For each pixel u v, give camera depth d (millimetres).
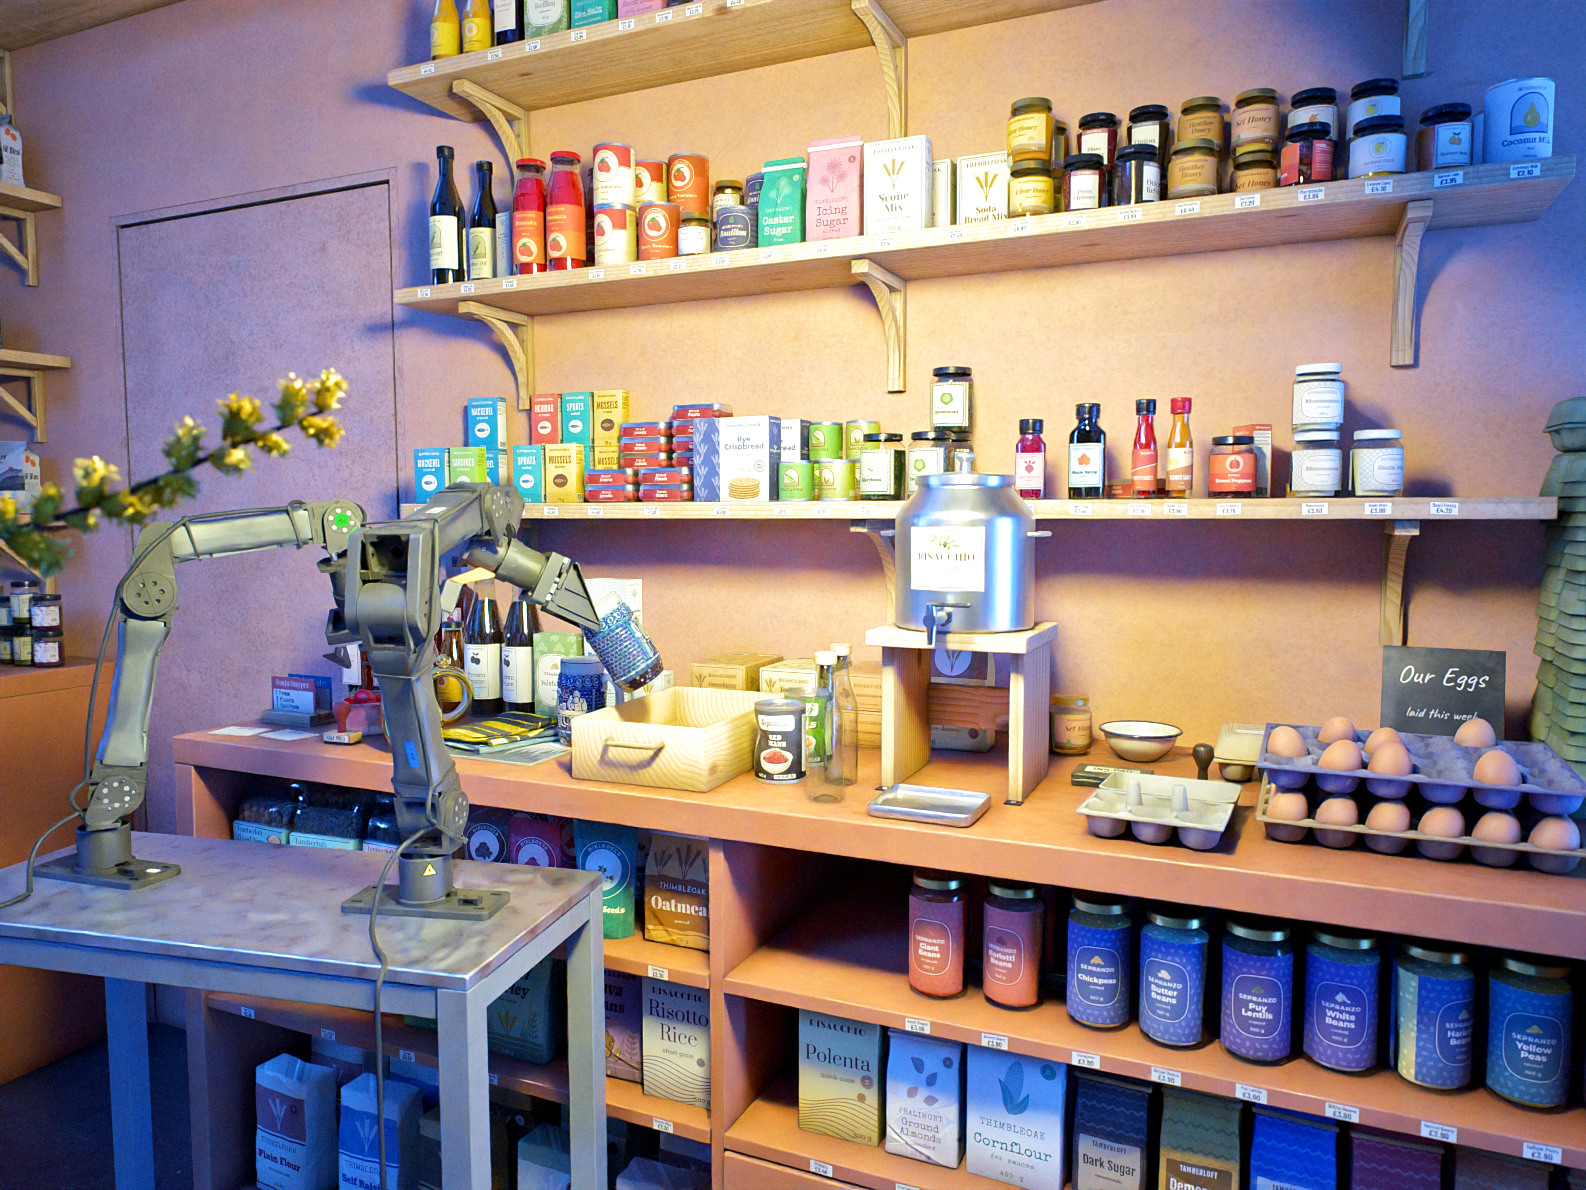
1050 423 1765
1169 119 1658
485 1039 1159
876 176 1664
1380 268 1556
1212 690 1691
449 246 2030
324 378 640
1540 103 1314
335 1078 1967
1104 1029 1265
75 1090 2509
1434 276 1529
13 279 2860
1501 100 1332
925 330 1841
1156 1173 1310
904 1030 1374
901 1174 1336
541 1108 1812
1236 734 1475
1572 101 1450
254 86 2449
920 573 1394
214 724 2657
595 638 1537
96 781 1400
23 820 2559
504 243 2054
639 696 1814
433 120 2245
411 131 2272
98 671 1386
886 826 1289
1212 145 1484
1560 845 1095
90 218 2715
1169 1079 1179
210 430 2590
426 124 2254
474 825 1668
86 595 2826
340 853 1525
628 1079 1553
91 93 2680
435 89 2027
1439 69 1509
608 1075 1565
